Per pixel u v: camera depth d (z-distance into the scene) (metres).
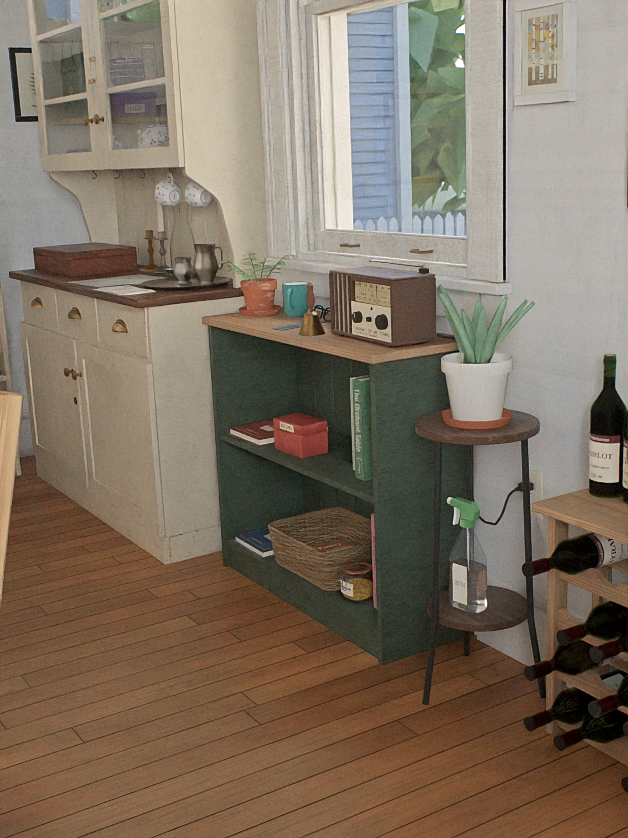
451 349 2.664
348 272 2.735
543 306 2.483
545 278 2.463
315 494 3.486
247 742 2.413
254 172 3.422
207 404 3.478
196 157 3.308
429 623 2.806
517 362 2.588
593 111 2.265
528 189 2.464
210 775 2.289
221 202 3.380
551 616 2.329
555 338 2.467
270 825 2.109
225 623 3.036
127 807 2.187
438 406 2.690
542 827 2.066
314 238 3.353
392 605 2.728
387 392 2.599
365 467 2.795
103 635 2.992
